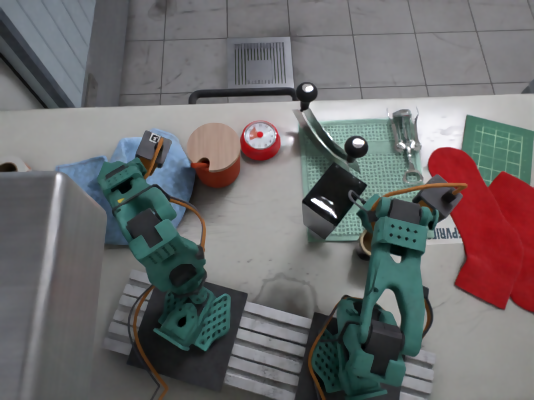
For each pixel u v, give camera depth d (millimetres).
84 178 779
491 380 659
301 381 614
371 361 406
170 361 623
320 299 704
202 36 2003
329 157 775
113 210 489
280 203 768
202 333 629
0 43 1072
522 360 671
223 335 633
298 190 778
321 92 1889
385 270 433
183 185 758
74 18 1413
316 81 1911
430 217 454
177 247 460
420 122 833
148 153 614
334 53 1971
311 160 798
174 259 483
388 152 805
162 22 2033
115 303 700
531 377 661
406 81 1914
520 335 685
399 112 802
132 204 499
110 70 1742
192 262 523
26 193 91
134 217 455
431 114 840
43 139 814
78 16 1446
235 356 670
